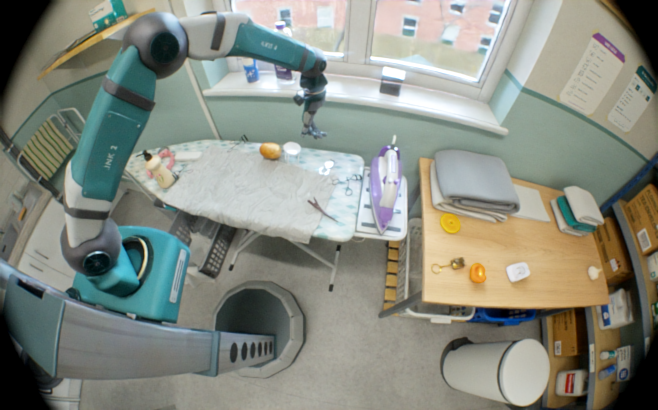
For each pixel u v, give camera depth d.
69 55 0.393
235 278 1.431
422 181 0.834
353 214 0.691
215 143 0.876
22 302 0.110
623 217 0.638
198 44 0.241
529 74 0.512
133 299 0.311
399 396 1.035
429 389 1.046
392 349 1.198
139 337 0.240
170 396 0.943
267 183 0.752
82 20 0.459
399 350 1.193
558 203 0.722
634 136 0.444
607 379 0.472
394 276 1.331
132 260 0.353
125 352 0.204
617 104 0.409
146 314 0.300
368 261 1.524
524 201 0.788
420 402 1.005
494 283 0.606
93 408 0.713
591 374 0.551
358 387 1.074
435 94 0.797
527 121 0.649
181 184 0.747
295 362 1.152
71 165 0.194
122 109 0.202
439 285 0.611
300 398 1.032
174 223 1.367
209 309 1.299
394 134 0.868
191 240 1.564
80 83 0.776
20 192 0.708
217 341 0.460
